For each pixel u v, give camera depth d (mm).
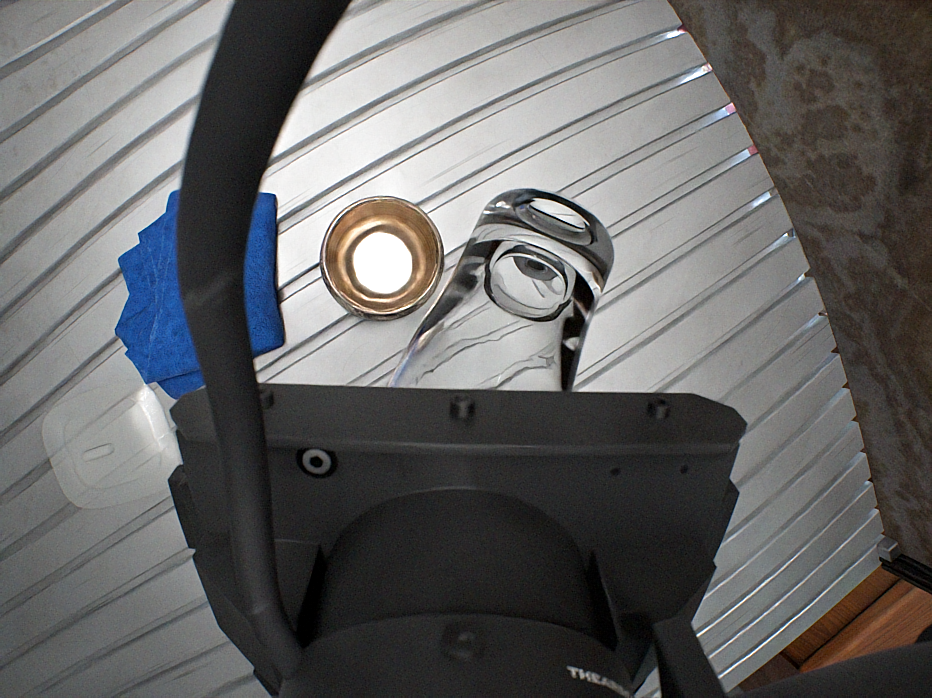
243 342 51
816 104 314
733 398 426
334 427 92
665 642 61
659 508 106
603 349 405
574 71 392
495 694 58
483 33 368
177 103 344
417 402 101
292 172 363
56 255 342
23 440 351
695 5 359
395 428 92
